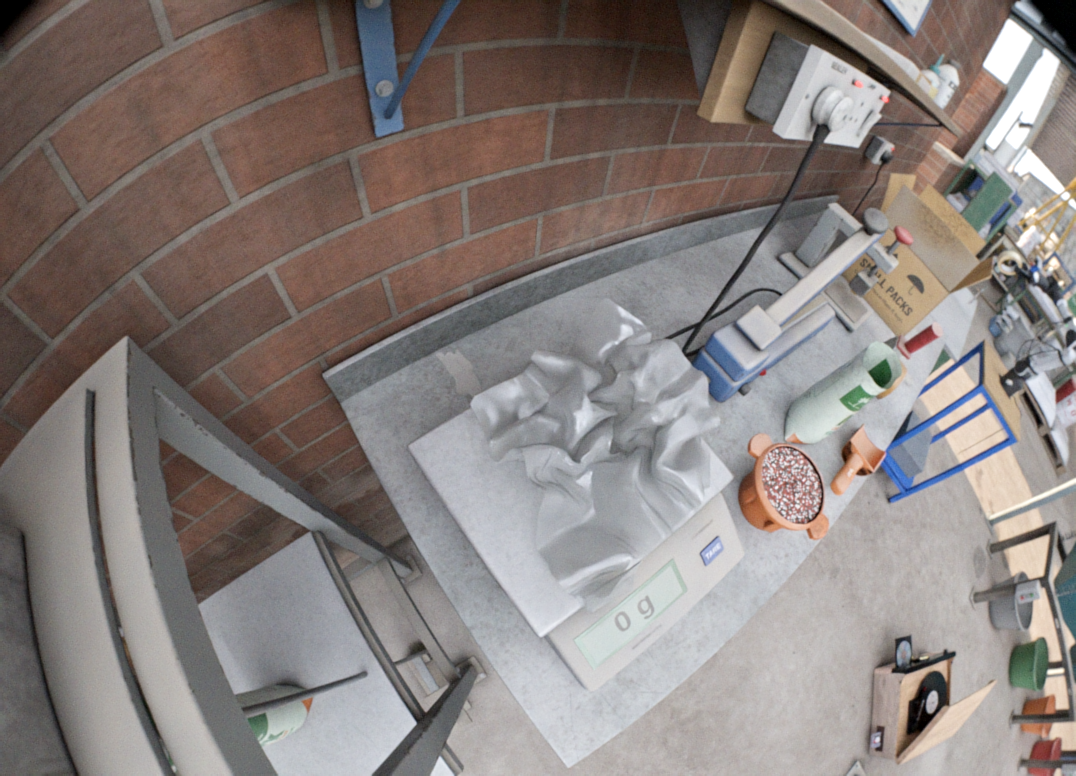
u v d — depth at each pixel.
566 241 0.584
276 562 0.598
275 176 0.258
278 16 0.130
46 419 0.181
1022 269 0.599
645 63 0.324
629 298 0.690
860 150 0.724
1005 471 1.725
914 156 0.932
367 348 0.533
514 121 0.345
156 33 0.078
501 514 0.420
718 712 1.183
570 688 0.459
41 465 0.158
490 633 0.478
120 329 0.254
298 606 0.576
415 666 1.122
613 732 0.440
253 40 0.136
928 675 1.070
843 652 1.265
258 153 0.228
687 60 0.333
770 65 0.177
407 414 0.576
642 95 0.373
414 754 0.353
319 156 0.269
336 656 0.555
